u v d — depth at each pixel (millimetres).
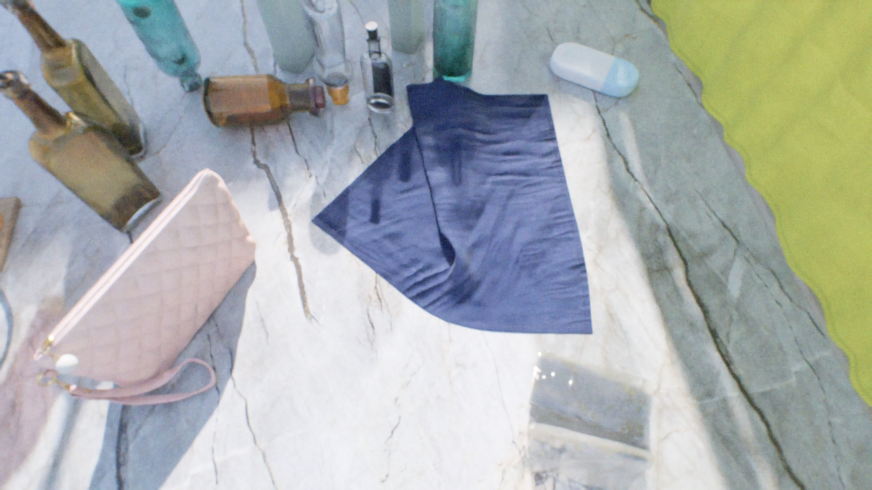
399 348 570
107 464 505
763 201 1625
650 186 685
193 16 814
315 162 686
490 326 584
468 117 714
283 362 558
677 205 672
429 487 505
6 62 754
